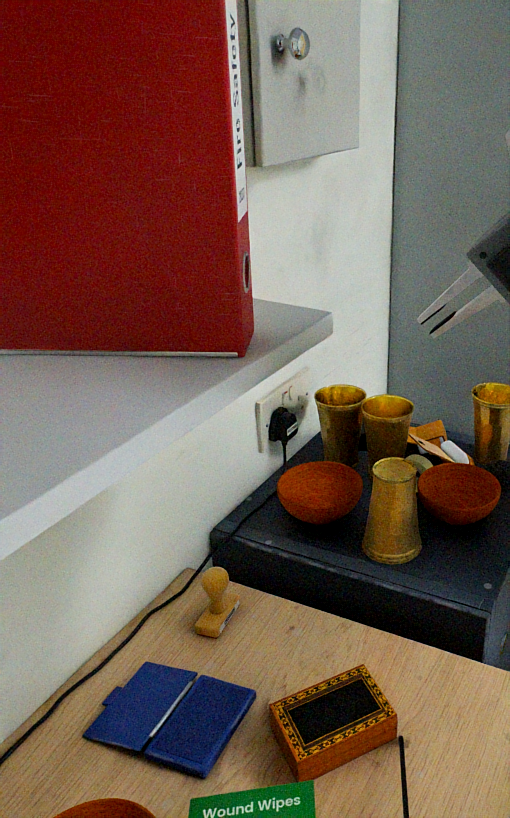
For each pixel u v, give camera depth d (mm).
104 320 535
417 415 1525
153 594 881
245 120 794
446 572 903
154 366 535
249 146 805
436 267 1381
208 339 549
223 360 552
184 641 815
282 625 845
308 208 1065
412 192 1341
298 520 988
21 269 514
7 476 391
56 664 744
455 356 1439
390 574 894
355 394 1119
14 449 417
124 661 784
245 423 1010
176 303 535
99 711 724
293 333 613
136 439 439
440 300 638
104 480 419
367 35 1140
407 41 1241
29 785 648
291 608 872
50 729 702
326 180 1101
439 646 880
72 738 694
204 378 520
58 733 698
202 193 503
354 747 681
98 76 467
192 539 939
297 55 782
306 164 1035
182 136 487
